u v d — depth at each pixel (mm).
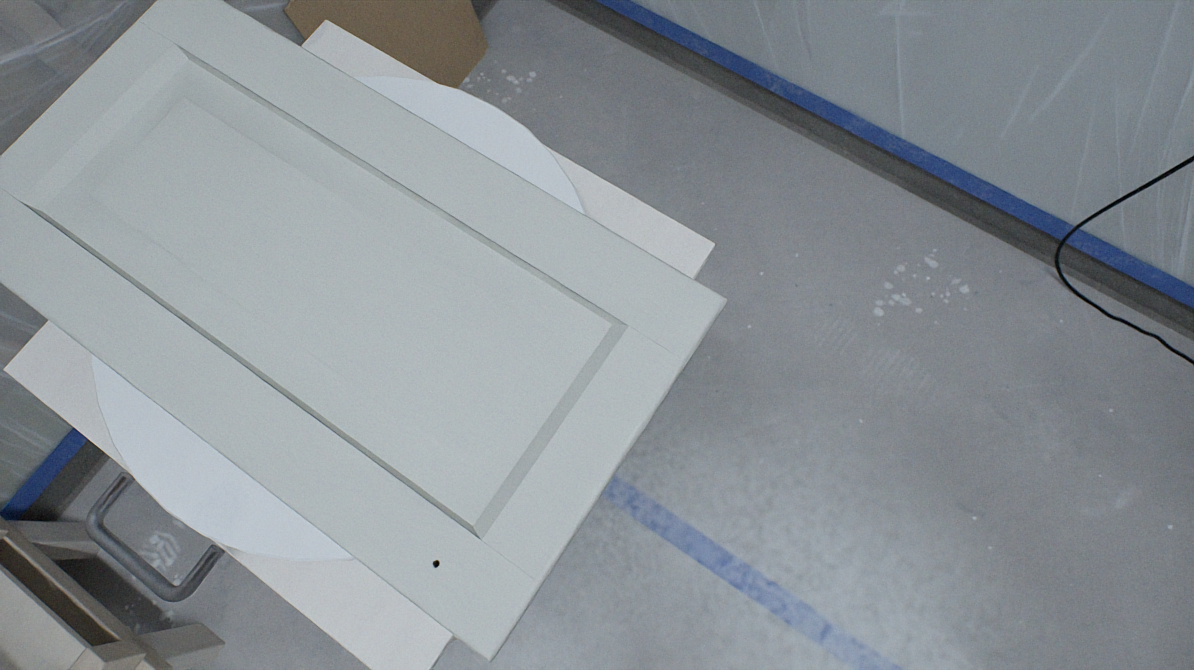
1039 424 1270
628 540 1242
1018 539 1213
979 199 1346
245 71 557
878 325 1339
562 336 483
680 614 1202
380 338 485
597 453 454
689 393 1317
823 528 1233
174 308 507
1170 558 1193
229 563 1262
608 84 1530
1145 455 1246
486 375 474
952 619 1180
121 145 549
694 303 481
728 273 1385
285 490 456
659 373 468
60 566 1274
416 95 622
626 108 1509
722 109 1498
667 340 474
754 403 1305
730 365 1329
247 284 502
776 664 1172
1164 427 1259
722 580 1215
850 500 1246
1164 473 1235
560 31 1578
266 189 525
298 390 485
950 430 1274
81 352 604
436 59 1446
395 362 479
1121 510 1220
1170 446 1248
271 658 1211
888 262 1377
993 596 1188
